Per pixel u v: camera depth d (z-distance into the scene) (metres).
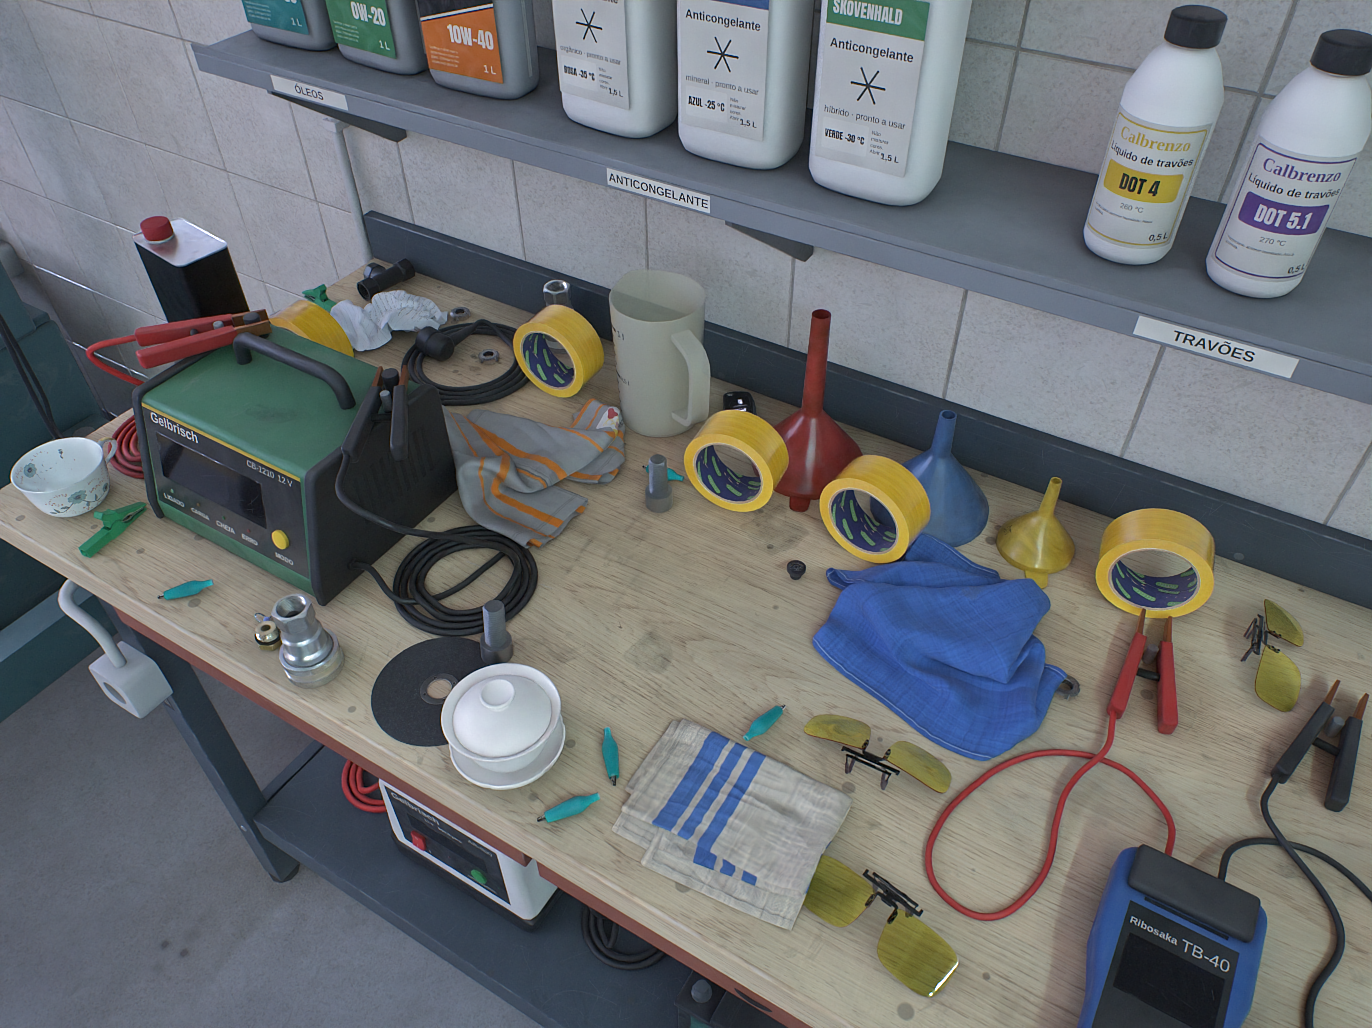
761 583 1.047
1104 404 1.057
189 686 1.402
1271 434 0.983
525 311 1.416
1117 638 0.994
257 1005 1.616
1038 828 0.848
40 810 1.864
